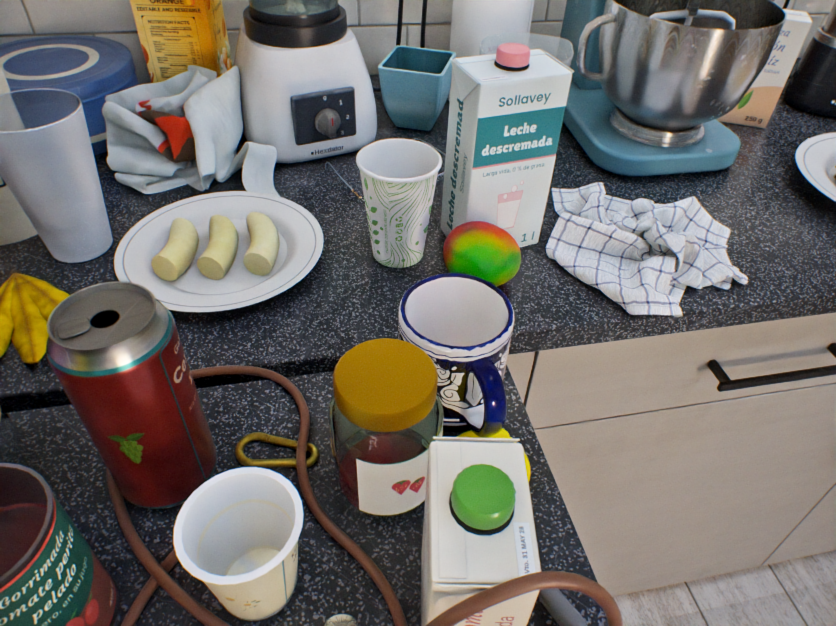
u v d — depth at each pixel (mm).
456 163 593
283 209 660
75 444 451
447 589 264
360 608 372
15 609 284
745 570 1329
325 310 570
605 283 591
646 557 1054
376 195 560
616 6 693
